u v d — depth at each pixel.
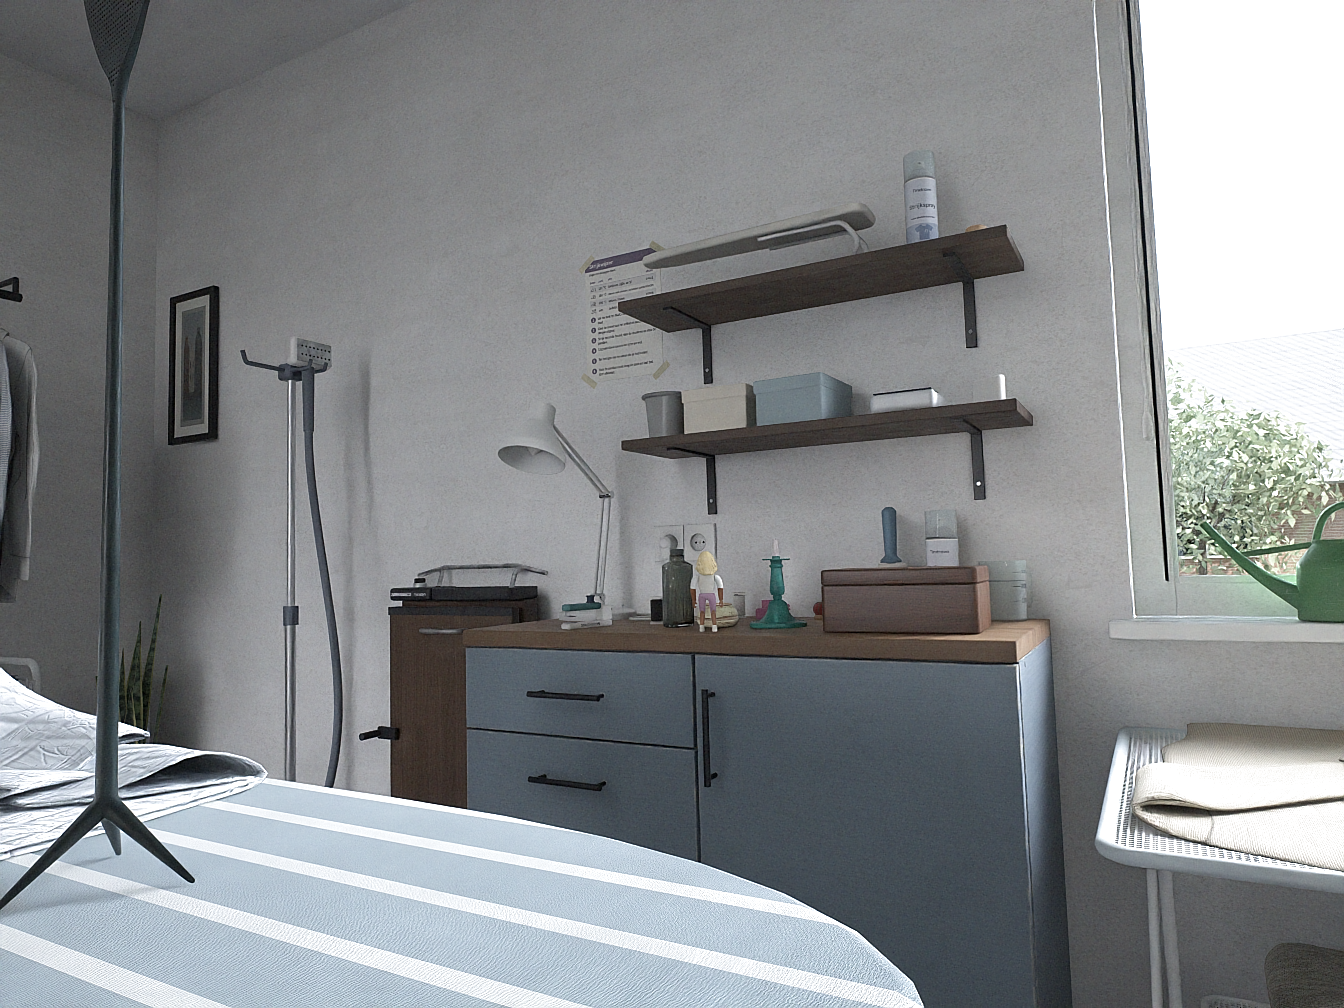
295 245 2.655
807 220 1.660
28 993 0.260
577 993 0.251
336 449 2.519
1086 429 1.553
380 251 2.470
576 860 0.363
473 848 0.382
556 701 1.563
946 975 1.213
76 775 0.476
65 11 2.449
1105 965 1.497
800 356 1.828
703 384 1.938
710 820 1.402
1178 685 1.465
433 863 0.364
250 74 2.784
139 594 2.901
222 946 0.289
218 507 2.779
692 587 1.482
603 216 2.094
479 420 2.256
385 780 2.359
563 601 2.097
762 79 1.903
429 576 2.316
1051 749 1.460
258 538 2.673
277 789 0.495
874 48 1.781
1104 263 1.552
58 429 2.716
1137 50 1.583
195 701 2.788
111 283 0.366
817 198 1.826
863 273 1.604
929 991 1.223
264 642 2.635
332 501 2.517
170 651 2.868
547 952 0.278
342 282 2.542
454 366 2.309
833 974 0.258
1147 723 1.484
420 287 2.385
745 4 1.933
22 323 2.646
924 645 1.246
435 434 2.330
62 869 0.369
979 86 1.674
